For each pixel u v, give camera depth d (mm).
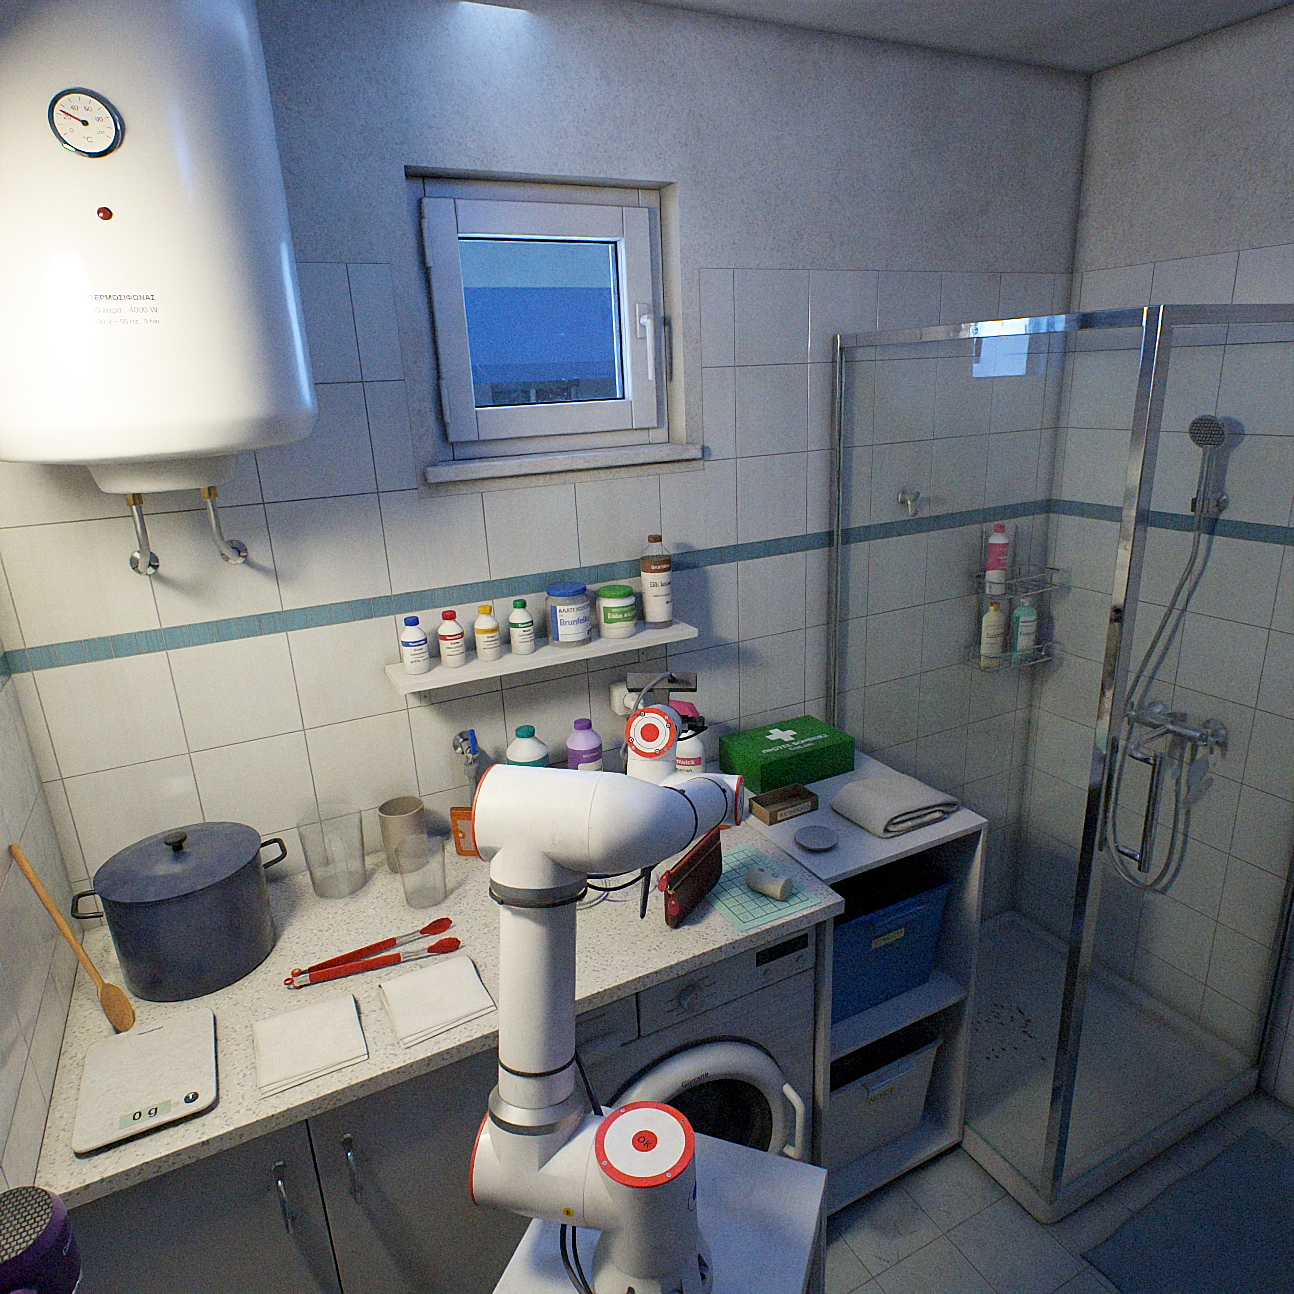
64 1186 1072
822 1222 1179
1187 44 1961
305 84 1420
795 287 1930
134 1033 1299
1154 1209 1927
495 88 1551
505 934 1004
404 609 1710
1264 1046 2184
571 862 970
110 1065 1239
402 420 1619
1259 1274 1783
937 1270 1823
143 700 1537
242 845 1460
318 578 1621
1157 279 2110
